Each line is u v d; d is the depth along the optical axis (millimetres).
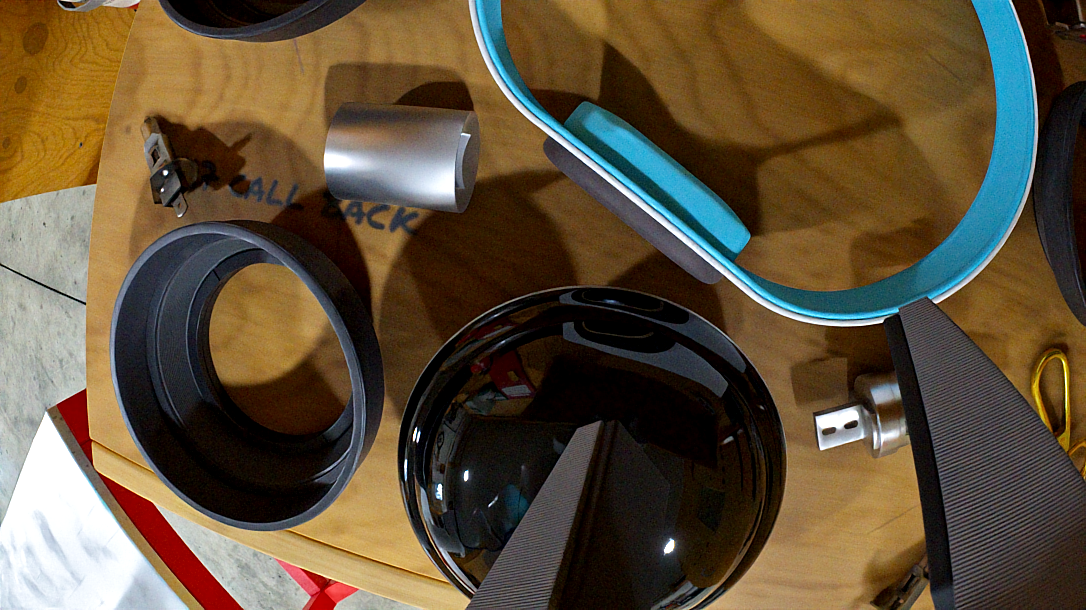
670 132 215
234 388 250
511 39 213
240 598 1398
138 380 217
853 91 205
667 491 81
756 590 246
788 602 246
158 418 223
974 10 190
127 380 210
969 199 207
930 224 211
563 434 171
